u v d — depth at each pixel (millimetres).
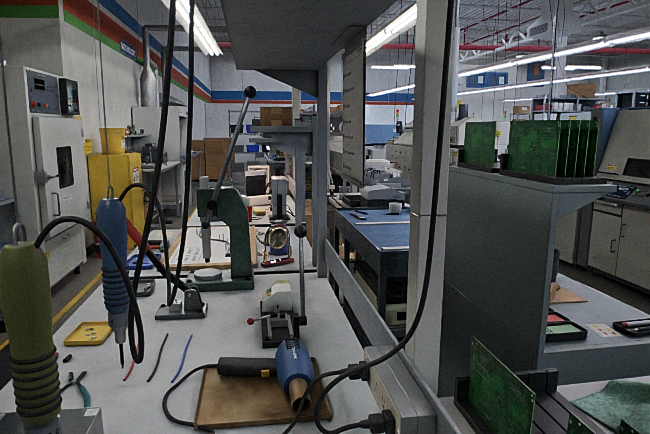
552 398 887
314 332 1209
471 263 1369
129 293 392
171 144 7572
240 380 970
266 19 823
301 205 2454
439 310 928
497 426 774
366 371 803
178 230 2417
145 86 7711
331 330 1221
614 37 6911
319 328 1233
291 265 1804
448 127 867
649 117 4006
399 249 1758
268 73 1528
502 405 759
